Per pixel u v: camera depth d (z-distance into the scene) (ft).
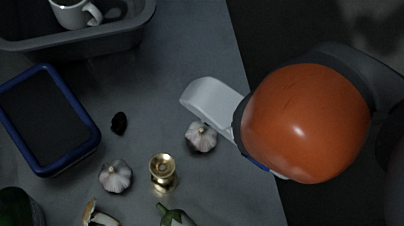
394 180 1.684
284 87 1.942
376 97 2.088
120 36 3.381
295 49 6.856
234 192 3.333
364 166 6.360
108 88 3.546
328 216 6.153
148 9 3.221
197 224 3.262
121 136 3.437
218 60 3.632
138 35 3.479
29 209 2.920
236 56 3.645
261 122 1.949
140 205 3.293
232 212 3.291
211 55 3.643
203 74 3.595
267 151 1.991
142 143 3.425
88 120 3.245
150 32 3.691
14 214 2.728
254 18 6.992
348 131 1.895
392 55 6.858
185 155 3.405
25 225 2.837
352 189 6.264
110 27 3.174
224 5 3.775
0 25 3.260
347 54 2.061
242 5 7.053
